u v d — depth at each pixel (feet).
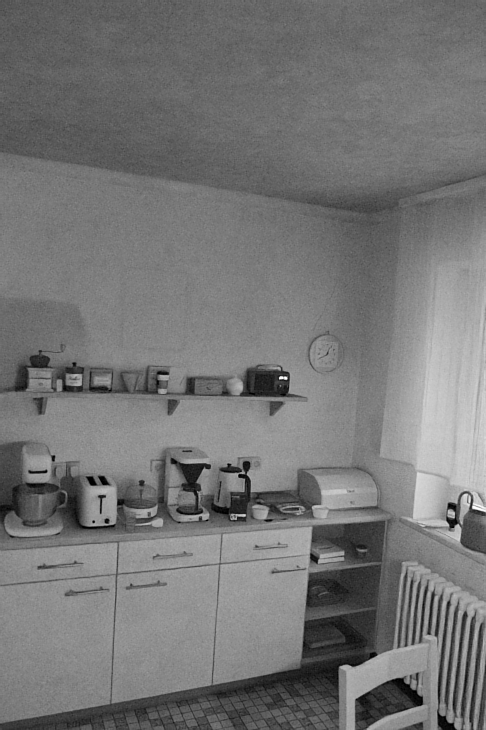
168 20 4.480
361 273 11.261
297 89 5.610
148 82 5.674
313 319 10.929
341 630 11.034
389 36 4.492
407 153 7.289
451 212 9.193
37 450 8.335
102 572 8.273
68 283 9.131
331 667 10.266
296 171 8.459
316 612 10.022
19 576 7.822
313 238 10.779
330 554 10.144
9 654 7.855
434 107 5.797
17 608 7.847
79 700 8.300
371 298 11.142
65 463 9.212
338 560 10.205
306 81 5.416
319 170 8.325
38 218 8.871
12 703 7.926
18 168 8.692
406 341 9.493
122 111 6.505
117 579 8.370
